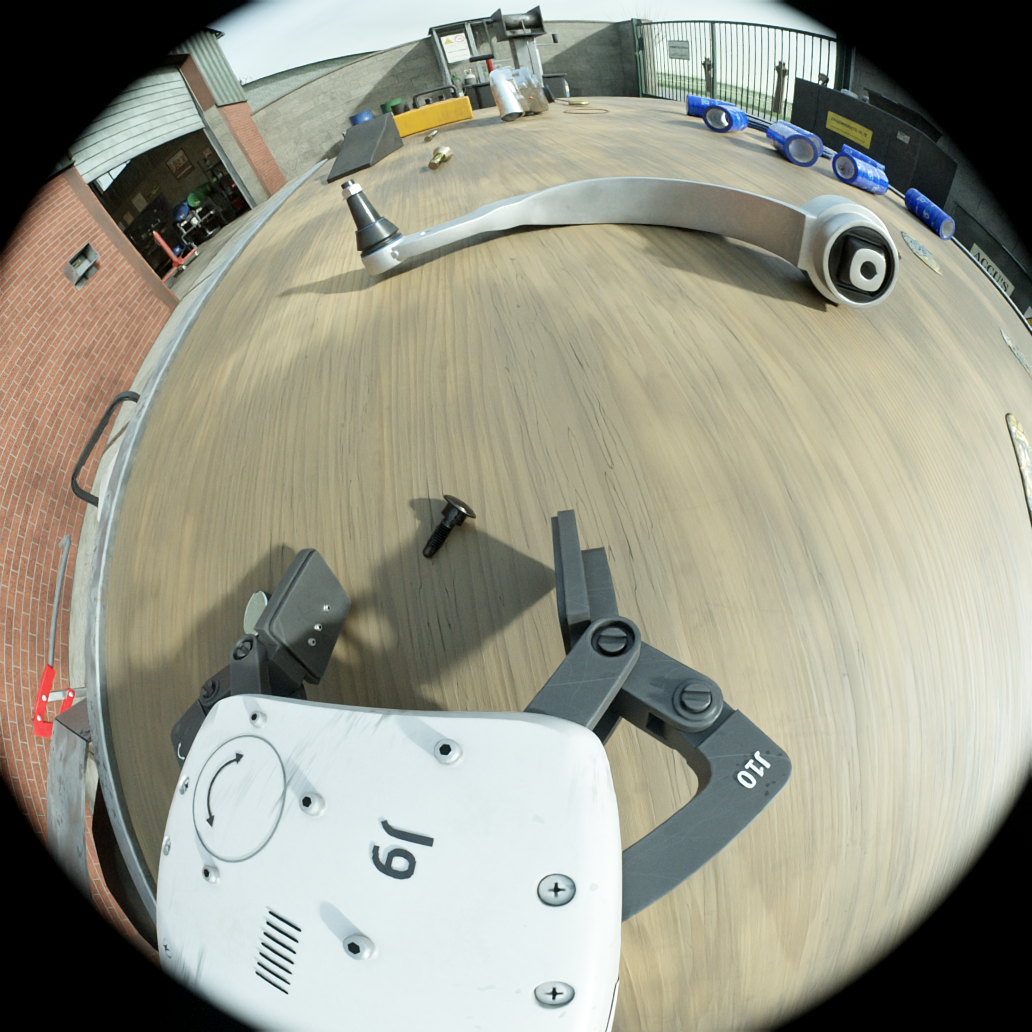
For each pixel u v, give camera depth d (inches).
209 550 6.58
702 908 2.72
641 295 7.09
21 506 26.37
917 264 7.02
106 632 6.55
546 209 8.19
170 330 72.58
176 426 9.08
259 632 3.57
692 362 6.18
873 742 3.10
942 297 6.07
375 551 5.80
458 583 5.37
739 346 6.18
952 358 5.07
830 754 3.30
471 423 6.41
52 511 37.20
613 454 5.73
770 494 5.02
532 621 5.00
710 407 5.76
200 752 1.98
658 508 5.28
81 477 48.25
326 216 14.38
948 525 3.87
